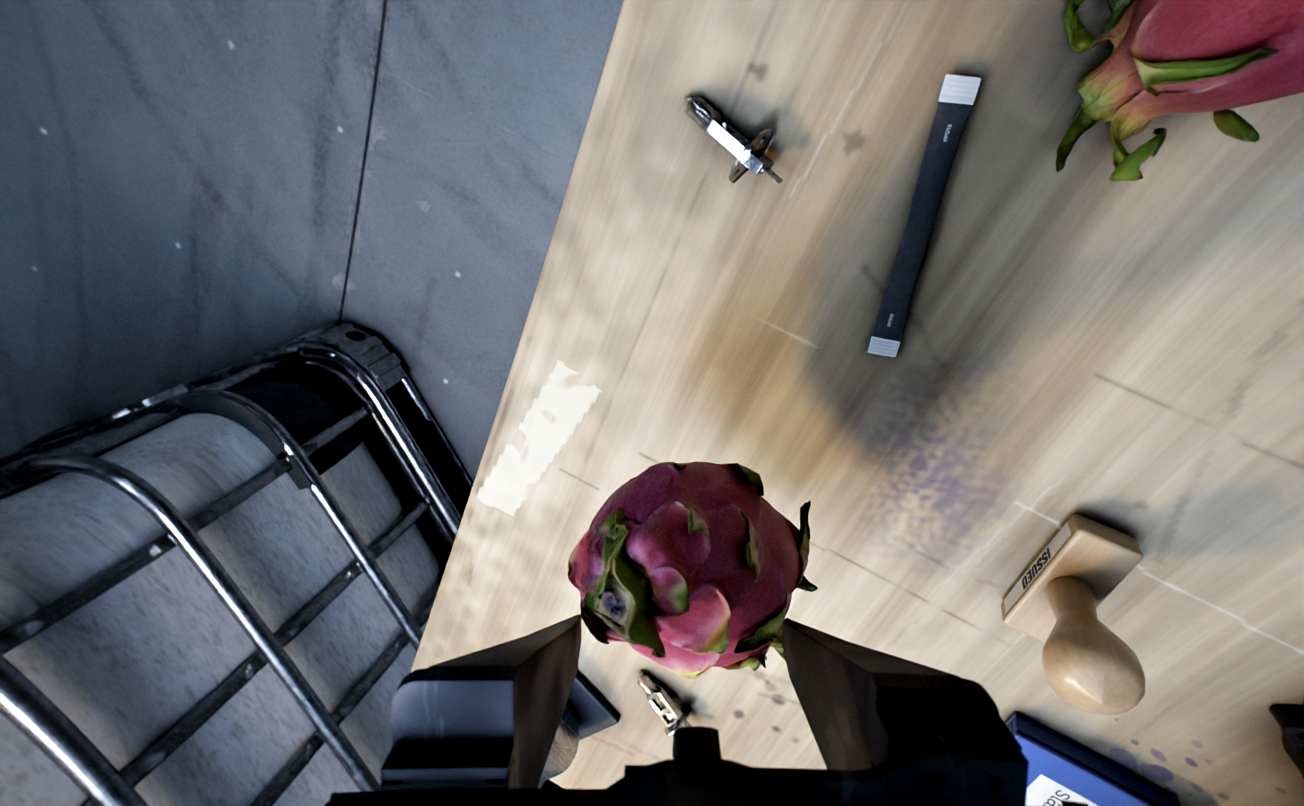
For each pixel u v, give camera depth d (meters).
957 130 0.280
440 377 1.507
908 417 0.340
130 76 1.409
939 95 0.282
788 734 0.451
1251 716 0.356
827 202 0.310
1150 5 0.223
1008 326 0.310
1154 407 0.308
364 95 1.287
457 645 0.507
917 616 0.386
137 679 1.018
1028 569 0.350
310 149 1.364
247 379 1.374
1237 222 0.275
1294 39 0.204
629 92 0.314
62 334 1.762
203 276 1.571
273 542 1.209
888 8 0.275
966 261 0.304
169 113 1.419
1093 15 0.261
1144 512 0.328
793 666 0.246
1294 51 0.206
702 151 0.316
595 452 0.402
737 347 0.350
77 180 1.550
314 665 1.218
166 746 1.008
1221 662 0.349
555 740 0.466
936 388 0.331
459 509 1.654
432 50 1.217
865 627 0.399
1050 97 0.273
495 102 1.222
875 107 0.290
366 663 1.298
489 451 0.424
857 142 0.297
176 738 1.017
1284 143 0.263
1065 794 0.386
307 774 1.170
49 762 0.946
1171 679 0.360
